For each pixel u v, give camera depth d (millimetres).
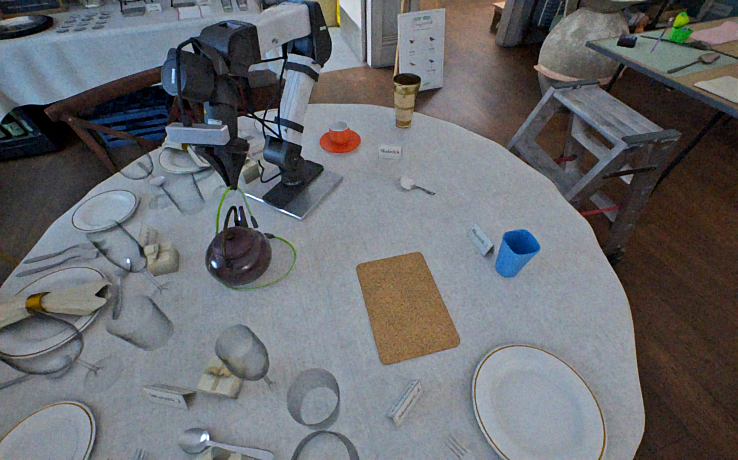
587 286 687
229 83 548
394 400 548
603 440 493
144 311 665
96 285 662
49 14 2010
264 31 591
